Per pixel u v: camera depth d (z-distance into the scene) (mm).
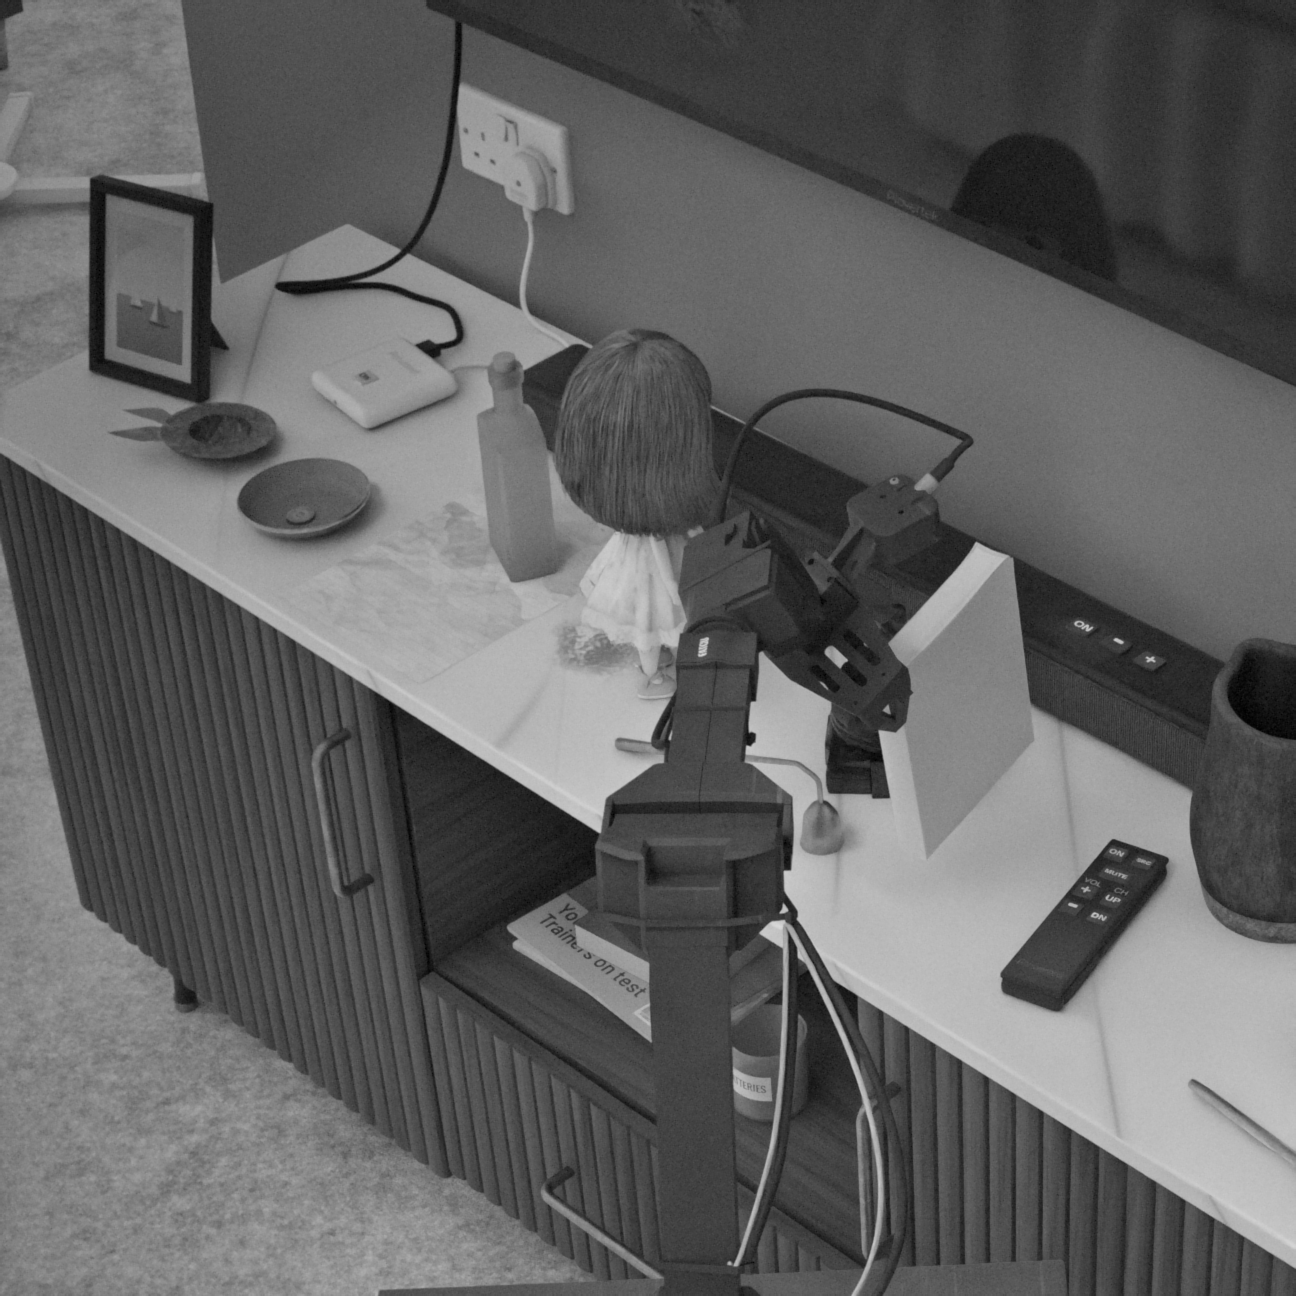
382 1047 2878
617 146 2784
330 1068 2979
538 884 2837
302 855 2799
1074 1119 2191
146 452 2782
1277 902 2275
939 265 2582
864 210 2609
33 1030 3293
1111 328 2486
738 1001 2731
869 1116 1724
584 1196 2754
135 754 2946
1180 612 2597
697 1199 1796
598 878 1756
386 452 2779
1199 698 2421
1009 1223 2323
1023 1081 2210
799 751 2471
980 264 2549
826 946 2306
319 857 2778
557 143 2824
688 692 1901
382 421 2800
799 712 2507
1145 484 2549
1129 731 2440
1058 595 2517
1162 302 2260
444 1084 2830
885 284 2638
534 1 2562
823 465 2650
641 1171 2659
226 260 3323
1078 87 2208
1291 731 2318
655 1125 2642
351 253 3039
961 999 2267
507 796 2754
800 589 1986
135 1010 3318
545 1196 2719
